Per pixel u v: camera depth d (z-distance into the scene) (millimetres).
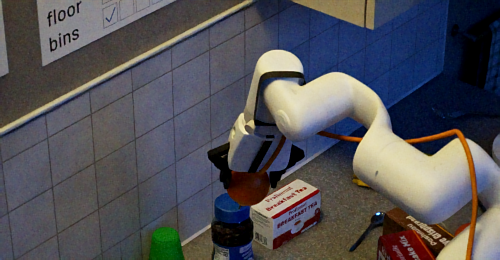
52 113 2175
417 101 3068
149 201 2468
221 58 2482
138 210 2451
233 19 2467
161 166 2458
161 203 2499
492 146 2904
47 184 2228
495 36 3179
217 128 2553
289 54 2058
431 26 3069
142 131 2377
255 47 2554
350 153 2880
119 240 2439
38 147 2177
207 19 2421
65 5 2118
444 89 3115
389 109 3037
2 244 2192
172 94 2406
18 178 2166
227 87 2530
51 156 2210
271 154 2177
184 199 2552
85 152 2275
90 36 2191
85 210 2331
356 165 1926
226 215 2420
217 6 2430
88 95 2228
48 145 2195
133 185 2413
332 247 2594
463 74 3307
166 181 2486
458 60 3258
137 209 2448
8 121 2113
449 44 3191
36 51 2106
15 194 2174
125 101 2310
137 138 2373
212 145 2560
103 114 2276
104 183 2346
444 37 3134
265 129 2109
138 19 2272
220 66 2488
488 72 3223
